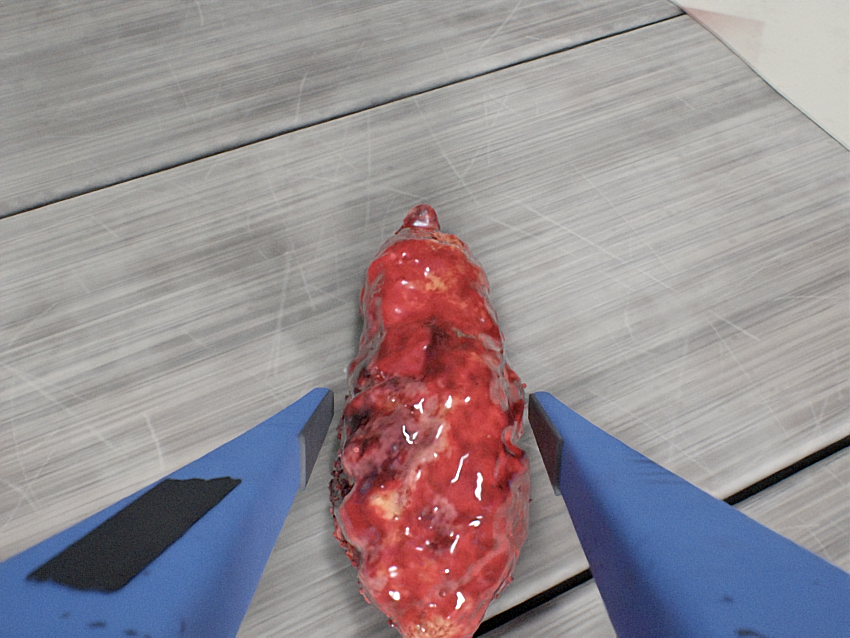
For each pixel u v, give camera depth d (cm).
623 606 7.8
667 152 21.5
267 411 16.4
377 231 19.6
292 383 16.8
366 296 15.9
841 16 25.5
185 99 23.1
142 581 6.5
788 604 6.2
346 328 17.7
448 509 12.5
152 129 22.3
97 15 26.0
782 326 17.7
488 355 14.3
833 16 25.5
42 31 25.4
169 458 15.7
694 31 25.2
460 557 12.0
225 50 24.7
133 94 23.3
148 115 22.7
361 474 12.9
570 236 19.5
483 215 20.0
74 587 6.3
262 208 20.2
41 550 7.1
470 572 12.2
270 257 19.1
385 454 12.7
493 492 12.5
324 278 18.7
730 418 16.2
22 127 22.4
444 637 12.5
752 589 6.5
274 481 9.9
